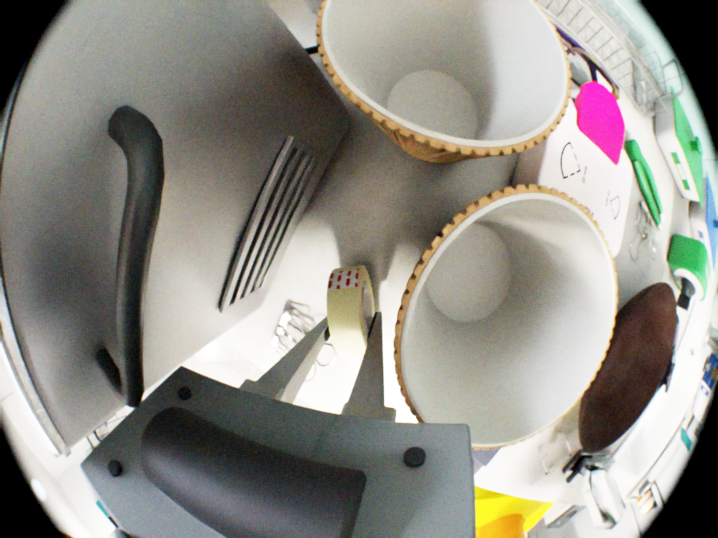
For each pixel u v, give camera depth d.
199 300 0.109
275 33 0.059
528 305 0.143
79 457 2.545
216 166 0.077
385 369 0.211
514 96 0.099
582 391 0.073
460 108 0.157
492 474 0.213
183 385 0.081
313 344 0.139
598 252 0.067
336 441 0.065
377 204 0.188
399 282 0.195
